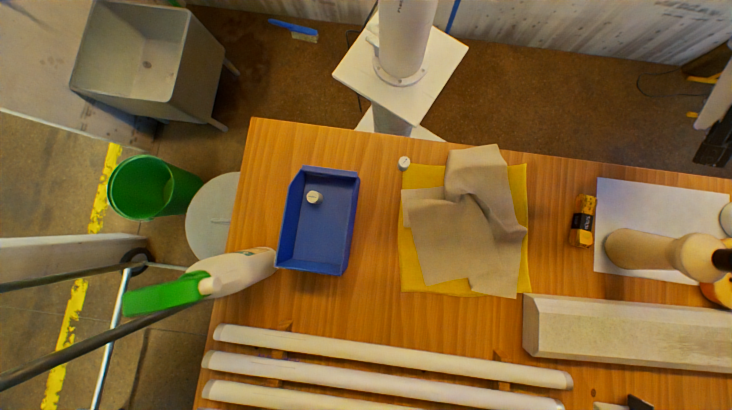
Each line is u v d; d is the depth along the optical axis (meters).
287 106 1.401
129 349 1.259
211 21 1.456
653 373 0.430
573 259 0.451
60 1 0.939
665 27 1.208
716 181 0.468
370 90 0.527
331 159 0.470
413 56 0.456
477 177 0.460
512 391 0.427
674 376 0.430
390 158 0.471
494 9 1.235
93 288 1.290
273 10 1.430
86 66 1.030
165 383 1.242
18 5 0.840
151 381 1.243
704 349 0.391
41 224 1.325
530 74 1.426
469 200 0.422
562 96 1.412
